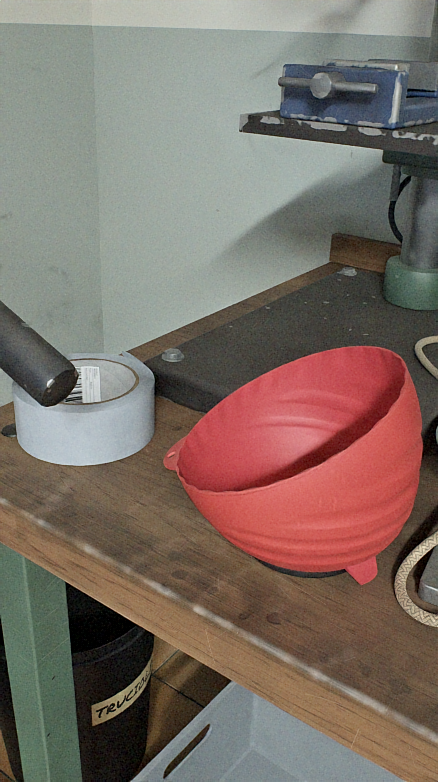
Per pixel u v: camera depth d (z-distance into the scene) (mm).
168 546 467
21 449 567
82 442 538
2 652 1074
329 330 727
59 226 1262
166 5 1098
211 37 1072
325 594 431
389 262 801
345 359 492
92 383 621
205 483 477
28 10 1088
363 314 772
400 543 477
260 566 452
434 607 424
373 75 527
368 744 372
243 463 511
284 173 1078
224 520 403
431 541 446
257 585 436
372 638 400
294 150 1056
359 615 416
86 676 1089
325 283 863
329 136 560
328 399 512
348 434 512
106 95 1226
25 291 1242
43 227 1234
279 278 1147
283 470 519
